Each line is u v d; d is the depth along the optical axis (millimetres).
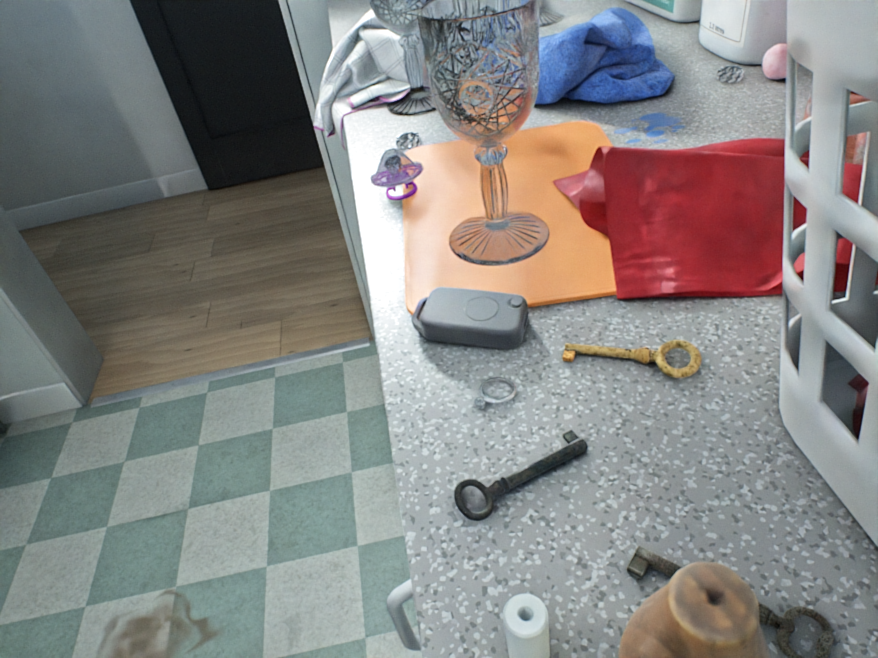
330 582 1262
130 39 2398
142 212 2740
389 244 483
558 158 542
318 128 821
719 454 294
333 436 1563
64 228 2742
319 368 1767
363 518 1366
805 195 218
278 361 1813
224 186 2779
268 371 1790
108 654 1213
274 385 1741
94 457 1633
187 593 1290
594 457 304
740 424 305
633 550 265
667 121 574
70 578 1359
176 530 1416
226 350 1895
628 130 570
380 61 731
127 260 2425
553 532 277
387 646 1146
